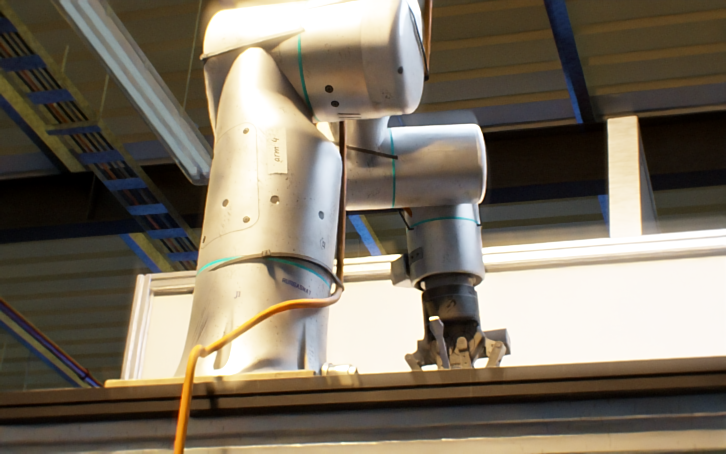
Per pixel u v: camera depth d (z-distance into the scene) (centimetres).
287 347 114.3
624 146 269.4
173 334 267.0
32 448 112.0
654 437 96.3
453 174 168.0
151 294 271.9
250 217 119.9
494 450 99.3
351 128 166.1
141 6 621.0
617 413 97.9
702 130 637.5
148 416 108.9
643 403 97.7
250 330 114.3
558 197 649.3
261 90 127.3
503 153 662.3
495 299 250.2
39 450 111.7
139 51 488.3
